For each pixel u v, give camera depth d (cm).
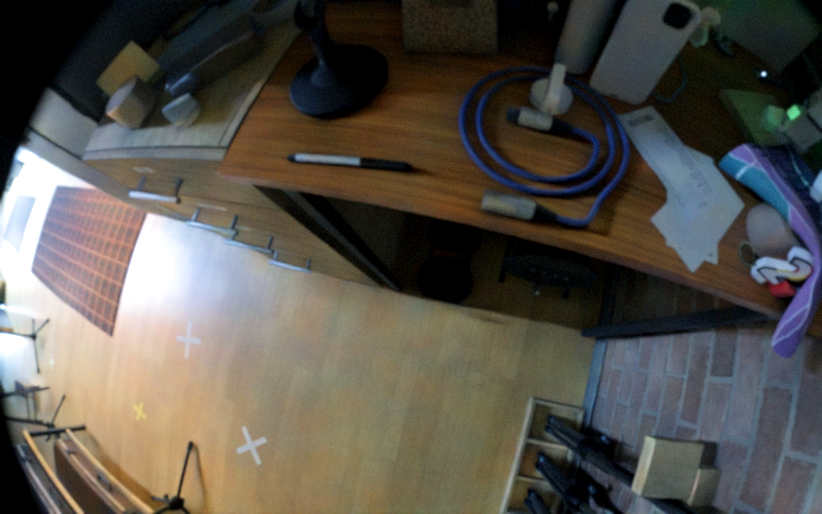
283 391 112.2
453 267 112.3
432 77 30.1
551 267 91.3
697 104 30.2
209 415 110.2
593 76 27.8
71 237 124.9
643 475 43.1
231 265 120.1
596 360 109.0
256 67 31.2
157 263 120.9
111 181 69.8
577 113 29.4
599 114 29.2
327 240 62.0
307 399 111.8
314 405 111.4
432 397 112.0
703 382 54.9
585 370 113.2
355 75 28.3
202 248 121.6
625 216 27.5
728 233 27.4
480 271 119.1
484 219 27.6
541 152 28.5
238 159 28.8
